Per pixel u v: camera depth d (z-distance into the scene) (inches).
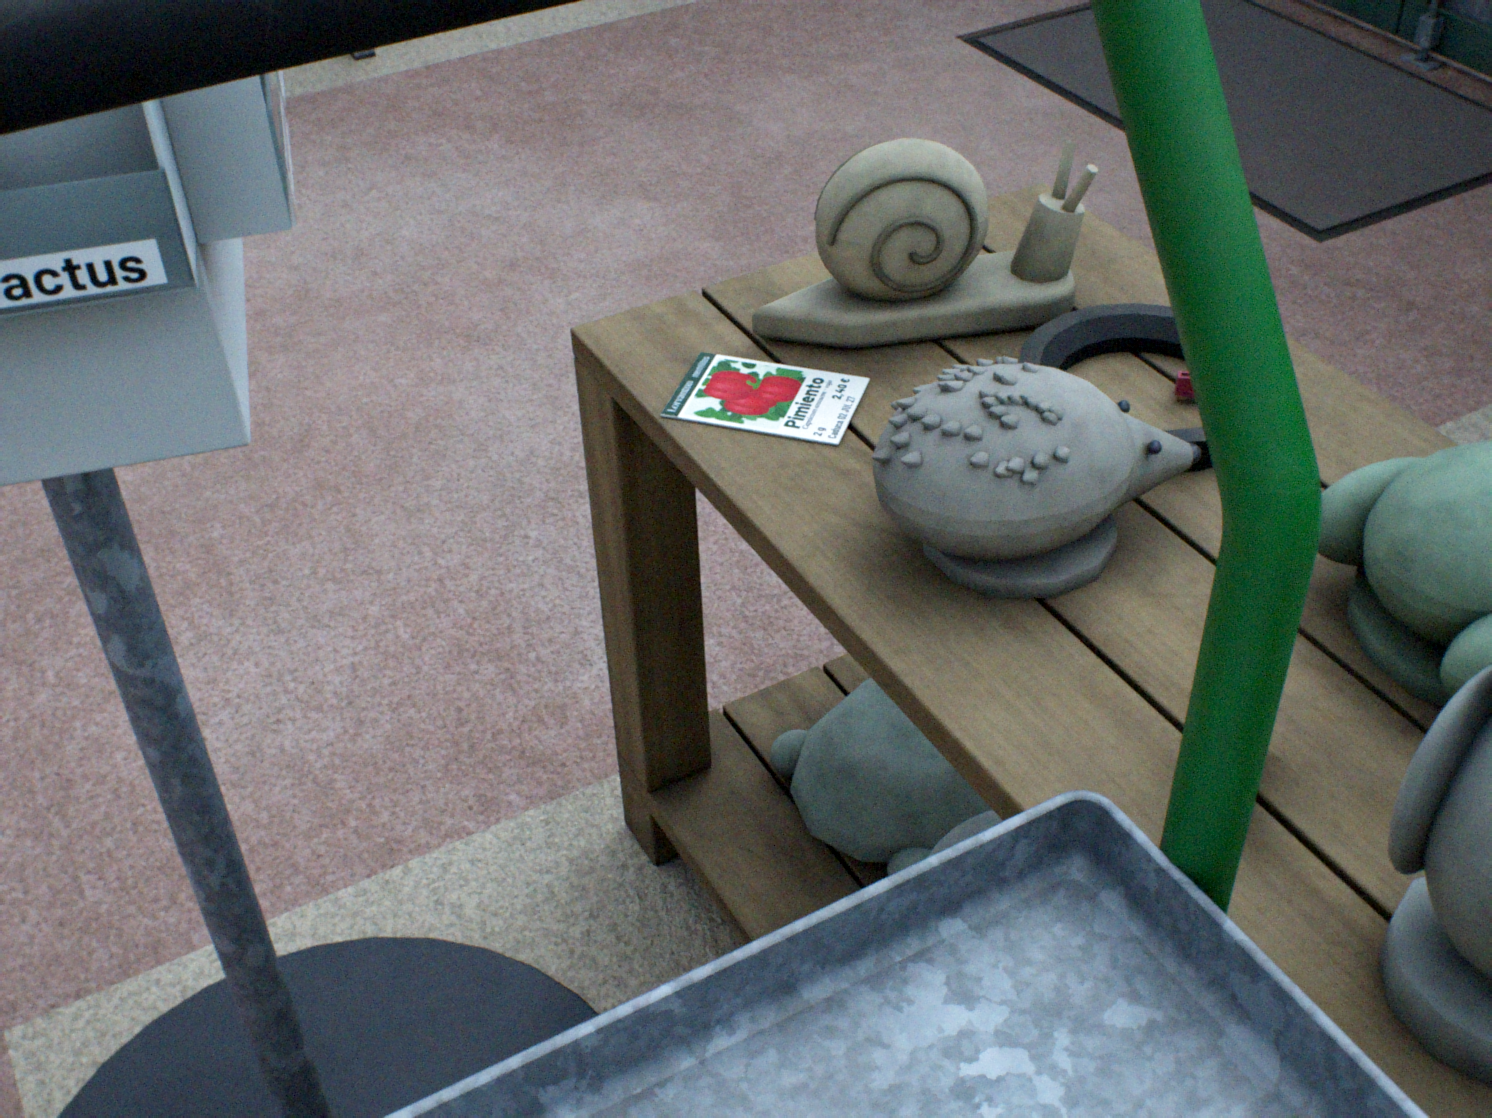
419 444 74.03
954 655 33.57
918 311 42.07
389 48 109.51
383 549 68.26
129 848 56.03
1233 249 15.76
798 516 37.26
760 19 111.61
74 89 11.79
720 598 65.29
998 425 33.08
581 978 51.43
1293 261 84.56
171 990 51.47
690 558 47.55
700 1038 19.24
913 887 19.84
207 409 25.30
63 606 65.99
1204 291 15.89
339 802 57.42
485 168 95.27
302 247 88.55
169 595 66.35
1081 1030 19.32
